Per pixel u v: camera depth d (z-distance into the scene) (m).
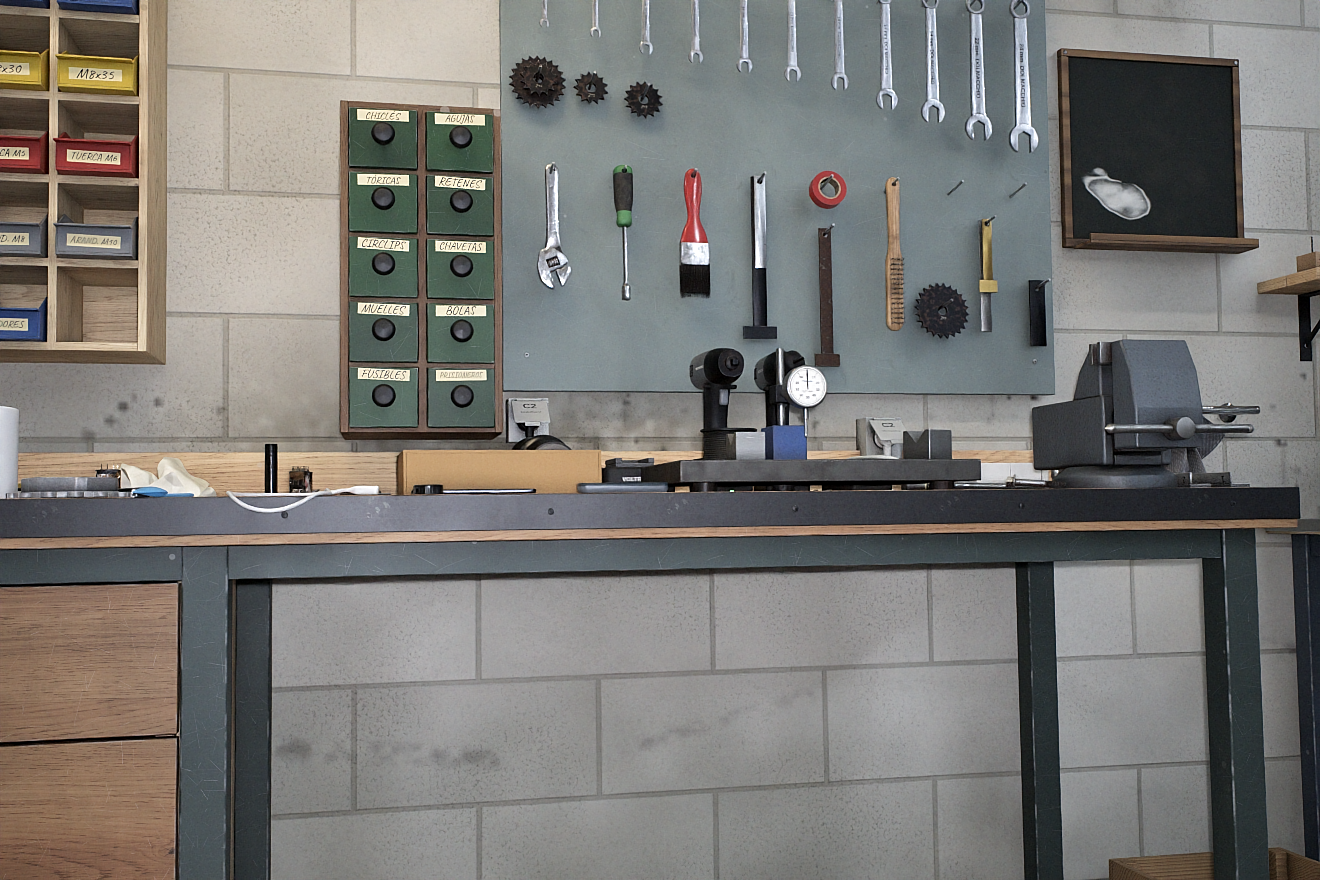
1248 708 1.728
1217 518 1.686
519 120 2.154
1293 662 2.436
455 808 2.102
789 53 2.223
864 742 2.252
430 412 1.922
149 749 1.441
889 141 2.291
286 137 2.103
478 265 1.949
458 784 2.105
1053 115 2.394
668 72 2.213
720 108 2.229
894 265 2.234
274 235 2.091
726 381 2.008
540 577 2.150
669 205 2.200
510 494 1.497
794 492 1.568
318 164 2.112
